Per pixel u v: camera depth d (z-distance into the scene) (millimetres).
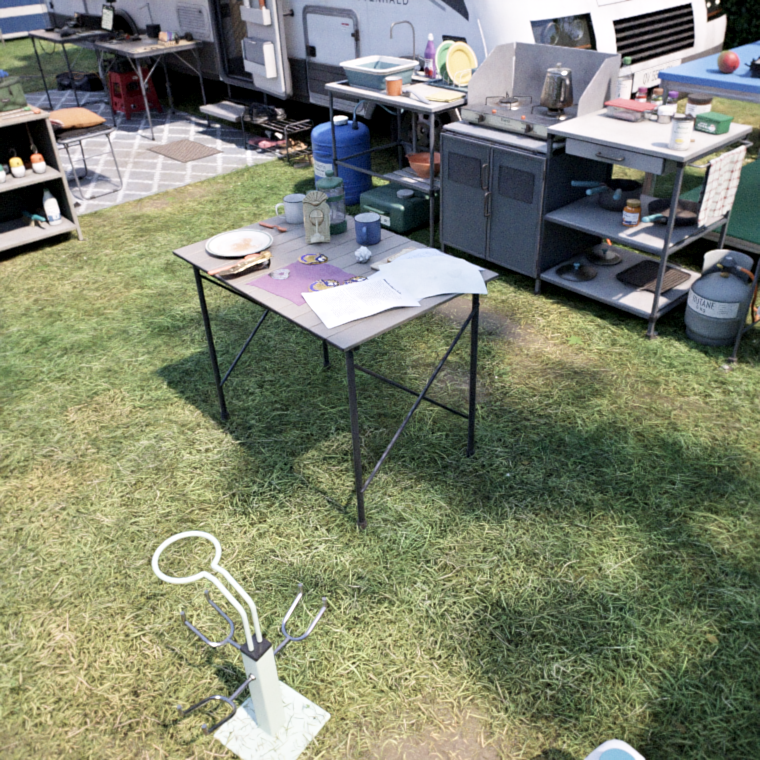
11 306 3712
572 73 3517
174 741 1759
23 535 2358
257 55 5289
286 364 3143
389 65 4146
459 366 3078
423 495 2432
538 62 3633
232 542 2290
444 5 4140
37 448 2724
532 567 2160
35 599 2131
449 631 1981
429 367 3083
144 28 6823
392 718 1785
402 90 3770
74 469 2624
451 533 2287
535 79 3684
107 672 1925
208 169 5449
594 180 3533
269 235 2478
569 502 2373
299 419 2803
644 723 1739
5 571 2233
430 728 1751
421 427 2705
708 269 3123
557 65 3291
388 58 4139
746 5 6520
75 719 1818
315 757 1707
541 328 3313
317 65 5134
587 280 3423
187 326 3460
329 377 3052
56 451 2715
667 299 3237
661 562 2155
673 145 2789
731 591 2045
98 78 8032
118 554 2265
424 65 4384
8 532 2373
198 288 2521
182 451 2649
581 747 1703
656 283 3043
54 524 2394
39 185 4474
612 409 2763
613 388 2867
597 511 2340
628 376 2966
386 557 2216
